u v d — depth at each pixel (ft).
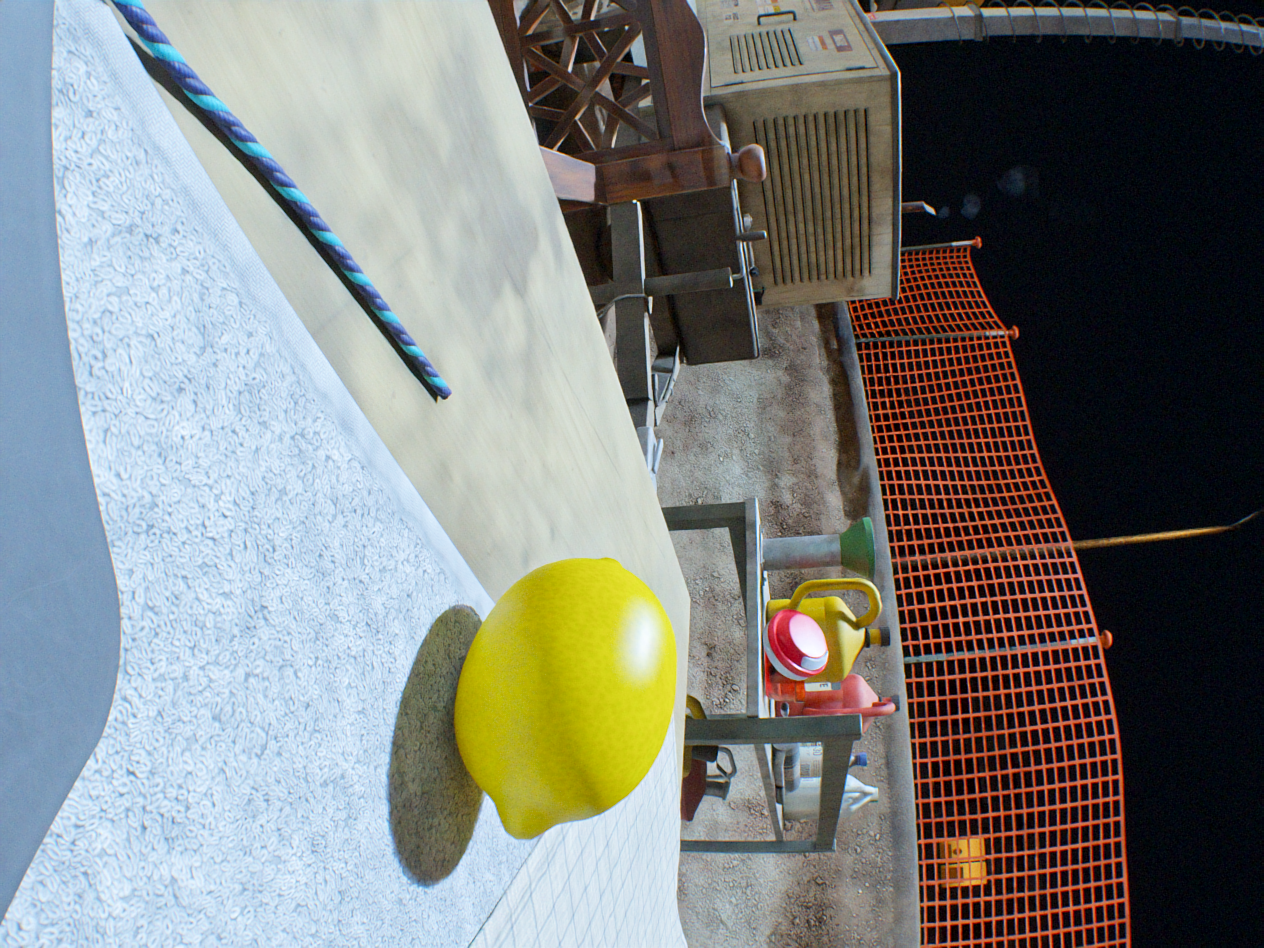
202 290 0.344
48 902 0.211
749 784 9.179
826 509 11.613
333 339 0.484
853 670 9.829
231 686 0.343
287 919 0.350
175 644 0.310
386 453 0.519
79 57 0.254
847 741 3.524
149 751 0.283
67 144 0.254
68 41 0.246
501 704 0.502
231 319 0.366
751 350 9.172
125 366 0.293
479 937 0.561
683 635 1.803
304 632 0.409
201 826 0.305
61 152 0.252
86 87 0.261
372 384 0.531
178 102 0.336
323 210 0.475
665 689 0.543
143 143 0.299
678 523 4.489
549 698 0.496
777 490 11.968
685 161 3.104
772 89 7.449
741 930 7.938
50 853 0.219
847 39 7.822
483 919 0.582
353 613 0.460
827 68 7.406
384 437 0.543
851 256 9.238
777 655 3.877
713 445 12.313
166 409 0.318
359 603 0.468
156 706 0.292
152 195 0.308
